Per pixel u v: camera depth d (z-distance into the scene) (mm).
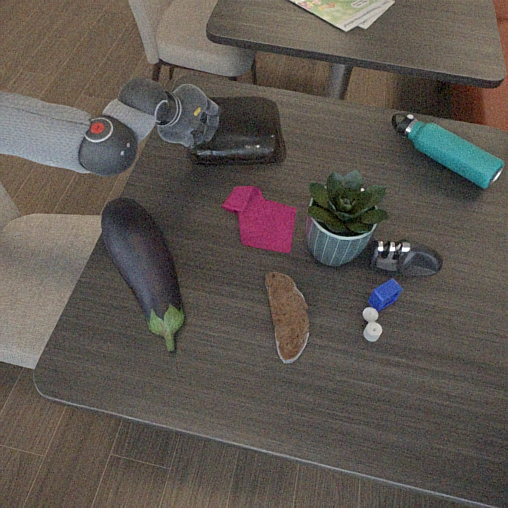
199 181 1103
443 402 833
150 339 875
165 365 848
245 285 950
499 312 941
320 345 883
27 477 1397
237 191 1065
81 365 841
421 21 1547
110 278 944
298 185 1110
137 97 721
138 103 723
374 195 915
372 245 976
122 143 694
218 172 1122
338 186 902
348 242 882
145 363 848
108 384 824
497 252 1025
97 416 1504
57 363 841
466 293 963
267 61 2625
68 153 689
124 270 869
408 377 856
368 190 922
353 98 2475
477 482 761
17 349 1145
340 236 874
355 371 858
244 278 959
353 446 784
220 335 886
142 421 793
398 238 1035
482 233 1054
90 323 887
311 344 884
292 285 935
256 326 899
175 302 855
